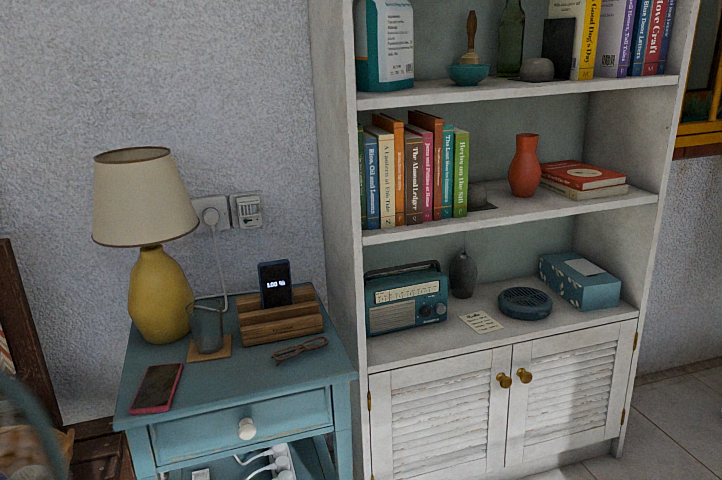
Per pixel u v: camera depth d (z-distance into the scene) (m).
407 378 1.317
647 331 1.973
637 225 1.439
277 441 1.114
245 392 1.034
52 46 1.145
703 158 1.774
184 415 1.005
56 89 1.173
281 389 1.049
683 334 2.036
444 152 1.190
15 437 1.103
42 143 1.200
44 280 1.299
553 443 1.551
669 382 1.994
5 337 1.165
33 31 1.127
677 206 1.812
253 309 1.223
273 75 1.294
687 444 1.704
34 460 1.112
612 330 1.468
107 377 1.427
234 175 1.346
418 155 1.163
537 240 1.667
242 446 1.096
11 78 1.142
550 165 1.490
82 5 1.136
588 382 1.522
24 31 1.122
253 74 1.280
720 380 1.996
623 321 1.468
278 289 1.212
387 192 1.171
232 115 1.297
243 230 1.401
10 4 1.101
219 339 1.208
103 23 1.157
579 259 1.614
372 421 1.330
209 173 1.327
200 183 1.329
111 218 1.057
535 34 1.437
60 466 0.363
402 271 1.419
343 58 1.022
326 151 1.274
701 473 1.596
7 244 1.113
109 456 1.209
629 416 1.832
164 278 1.159
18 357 1.188
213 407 1.017
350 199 1.119
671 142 1.310
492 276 1.663
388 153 1.141
